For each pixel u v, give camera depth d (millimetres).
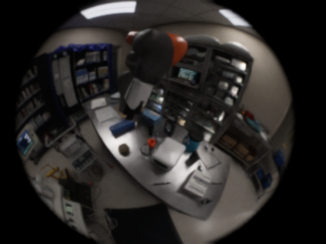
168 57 190
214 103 1131
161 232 355
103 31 1168
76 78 1188
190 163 513
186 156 558
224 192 794
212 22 531
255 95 868
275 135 694
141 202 778
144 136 674
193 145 550
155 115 770
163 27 1357
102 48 1189
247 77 566
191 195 331
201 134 574
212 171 452
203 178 373
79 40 832
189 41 844
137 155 534
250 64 422
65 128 719
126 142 606
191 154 523
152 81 267
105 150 1376
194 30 992
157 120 749
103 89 2030
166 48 164
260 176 573
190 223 454
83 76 1303
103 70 1689
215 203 253
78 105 1897
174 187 379
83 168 753
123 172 1122
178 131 758
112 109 932
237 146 1221
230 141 1325
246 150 1049
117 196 789
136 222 487
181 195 336
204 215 200
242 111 1233
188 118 1629
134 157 519
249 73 511
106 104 1013
